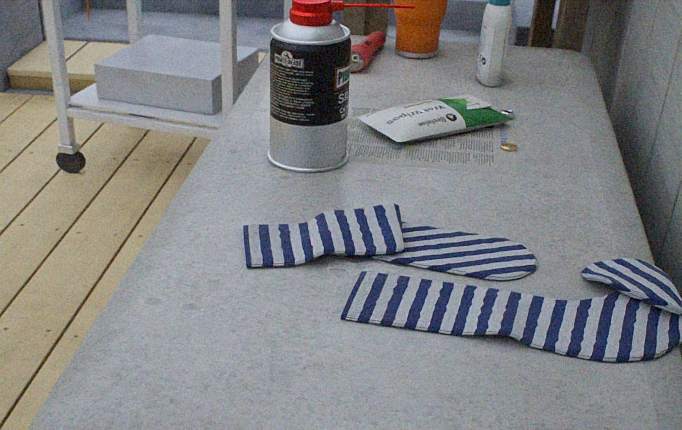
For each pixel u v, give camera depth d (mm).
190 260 1019
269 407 810
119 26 3227
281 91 1168
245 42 3117
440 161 1263
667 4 1479
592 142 1340
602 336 910
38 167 2422
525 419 807
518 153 1296
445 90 1502
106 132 2631
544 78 1569
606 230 1110
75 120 2700
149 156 2501
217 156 1262
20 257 2029
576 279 1011
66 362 1714
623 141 1719
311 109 1169
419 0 1563
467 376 857
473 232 1095
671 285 977
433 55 1640
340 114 1194
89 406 805
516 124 1387
